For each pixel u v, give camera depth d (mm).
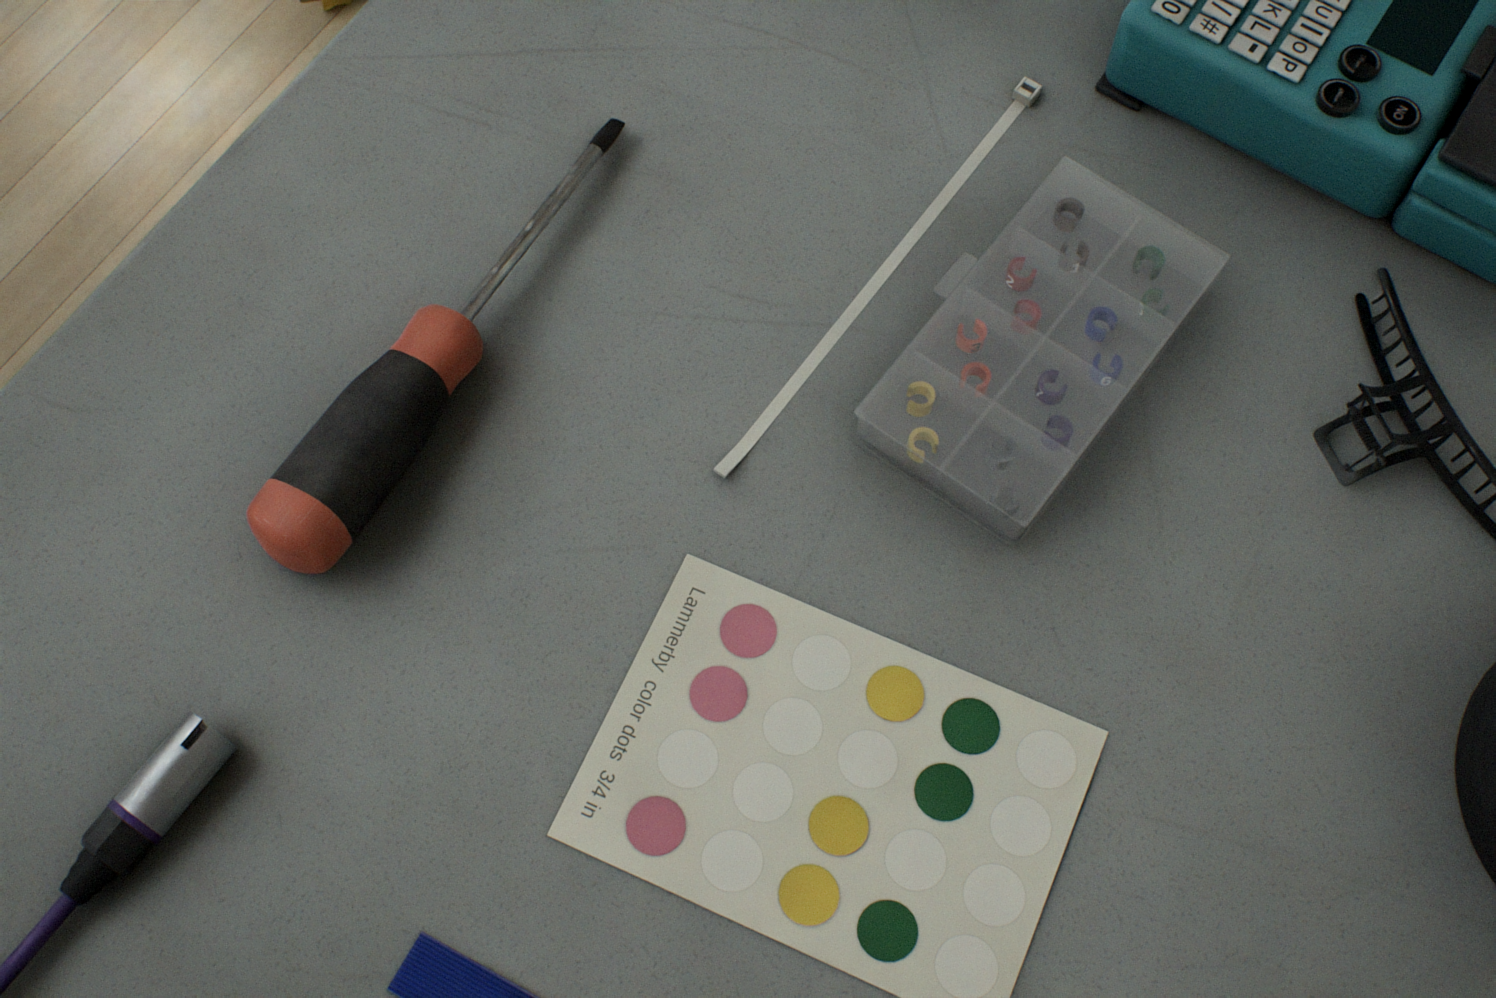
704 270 652
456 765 572
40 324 1481
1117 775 574
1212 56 642
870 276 652
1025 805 569
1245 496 617
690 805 567
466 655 588
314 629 591
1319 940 553
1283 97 636
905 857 561
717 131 678
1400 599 601
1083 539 609
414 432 599
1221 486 618
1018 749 576
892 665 588
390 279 649
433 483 614
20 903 552
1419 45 642
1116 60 668
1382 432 628
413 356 606
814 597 599
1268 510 615
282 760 572
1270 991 546
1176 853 564
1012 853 562
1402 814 570
